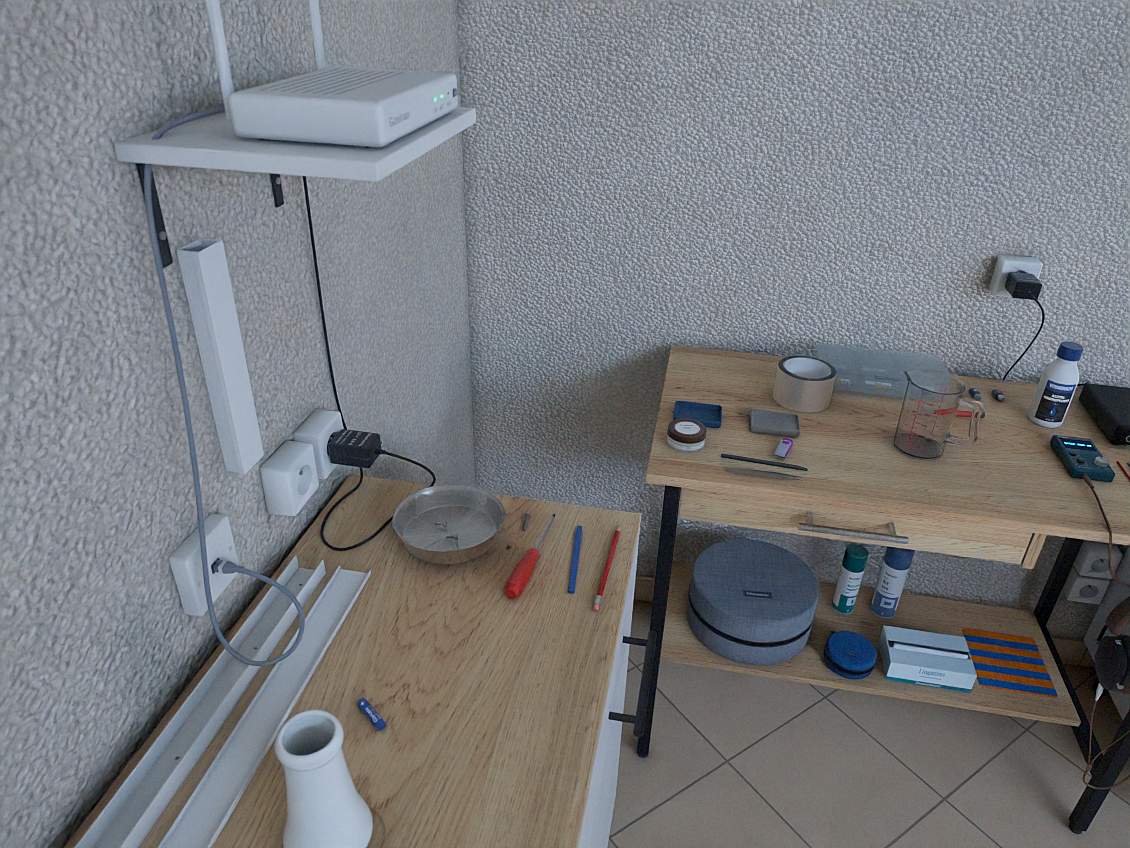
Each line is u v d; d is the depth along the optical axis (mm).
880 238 1550
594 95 1517
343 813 678
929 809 1604
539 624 974
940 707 1826
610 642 952
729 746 1719
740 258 1619
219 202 848
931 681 1639
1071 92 1373
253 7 865
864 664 1637
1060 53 1348
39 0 600
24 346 625
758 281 1636
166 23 737
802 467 1307
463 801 768
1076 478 1308
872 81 1420
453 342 1708
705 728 1757
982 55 1370
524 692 884
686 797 1612
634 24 1445
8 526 630
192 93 784
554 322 1764
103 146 680
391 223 1305
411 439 1522
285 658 913
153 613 821
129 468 760
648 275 1672
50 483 667
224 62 684
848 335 1657
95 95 664
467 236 1703
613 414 1851
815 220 1556
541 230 1666
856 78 1422
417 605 995
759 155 1516
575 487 1973
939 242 1534
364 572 1045
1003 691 1640
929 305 1596
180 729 826
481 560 1072
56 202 638
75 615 713
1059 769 1693
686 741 1727
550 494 1997
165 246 766
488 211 1667
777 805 1602
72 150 648
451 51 1484
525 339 1798
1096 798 1510
